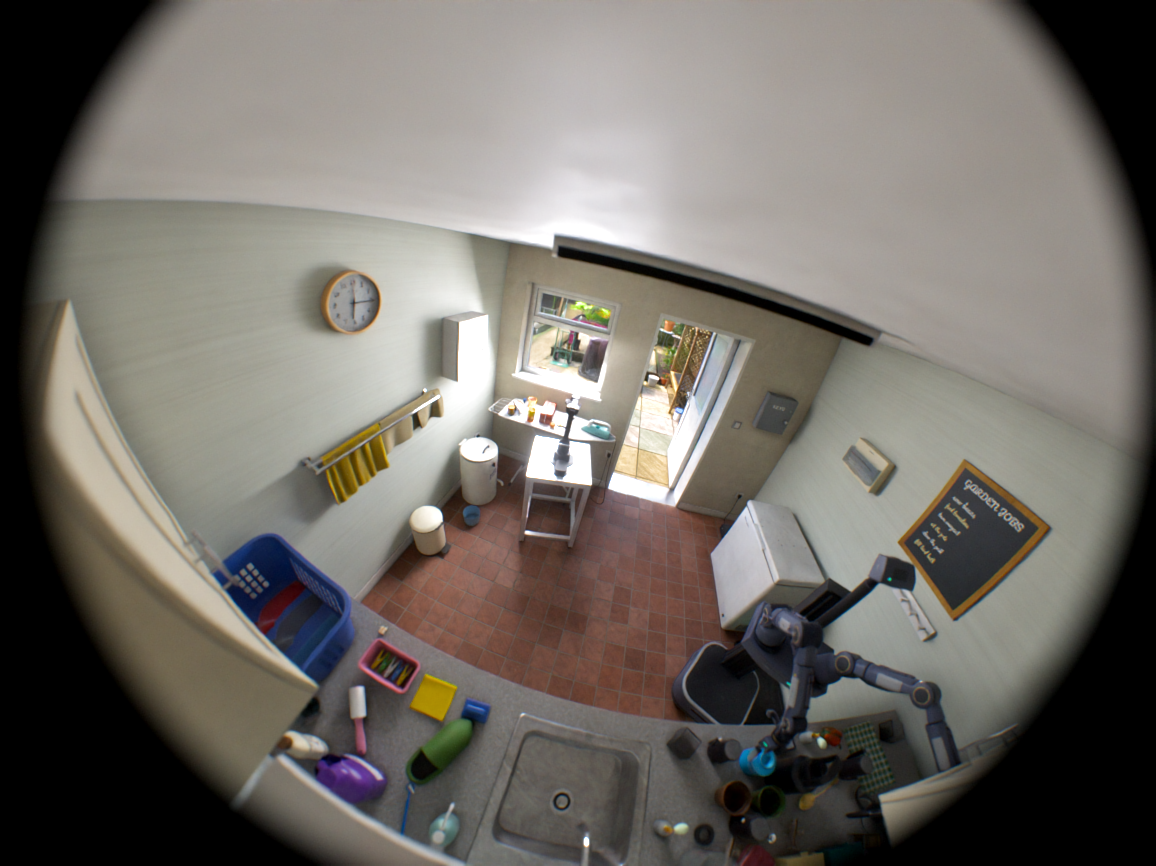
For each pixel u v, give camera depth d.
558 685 1.199
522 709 0.627
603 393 2.607
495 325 2.495
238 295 0.571
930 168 0.054
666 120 0.098
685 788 0.413
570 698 1.137
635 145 0.130
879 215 0.104
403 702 0.536
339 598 0.656
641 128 0.110
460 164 0.212
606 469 2.906
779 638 0.831
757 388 2.285
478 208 0.486
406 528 1.784
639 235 0.459
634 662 1.394
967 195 0.052
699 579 2.078
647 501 2.917
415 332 1.517
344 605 0.657
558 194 0.282
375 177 0.274
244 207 0.504
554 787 0.457
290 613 0.616
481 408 2.654
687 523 2.699
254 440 0.699
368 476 1.274
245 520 0.651
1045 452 0.410
